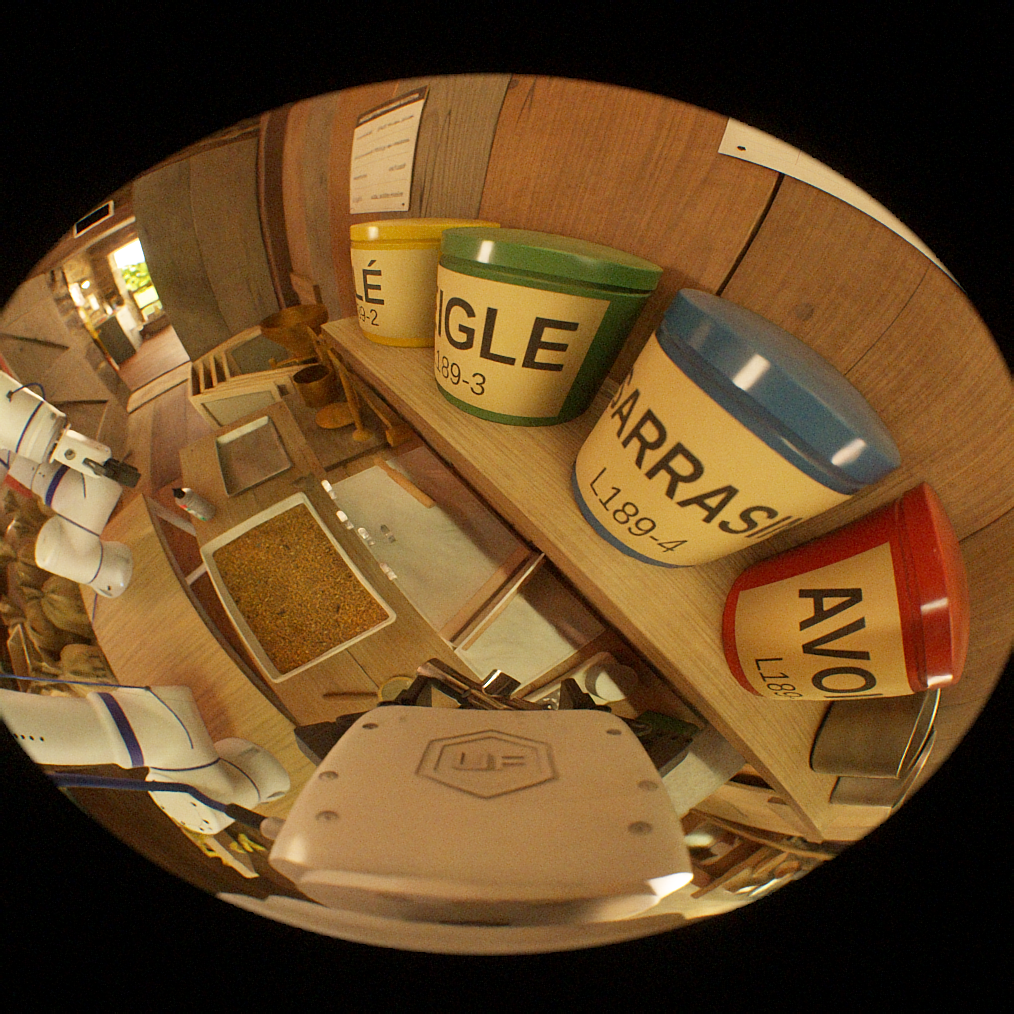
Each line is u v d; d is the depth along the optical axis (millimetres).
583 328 113
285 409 672
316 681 403
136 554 563
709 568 150
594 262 79
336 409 612
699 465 84
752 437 64
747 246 77
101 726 114
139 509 626
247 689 474
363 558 518
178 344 2247
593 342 123
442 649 459
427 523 563
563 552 148
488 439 175
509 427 182
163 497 1349
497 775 61
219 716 420
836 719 87
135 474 319
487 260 87
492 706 152
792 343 70
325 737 94
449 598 502
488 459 168
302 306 462
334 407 614
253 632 422
